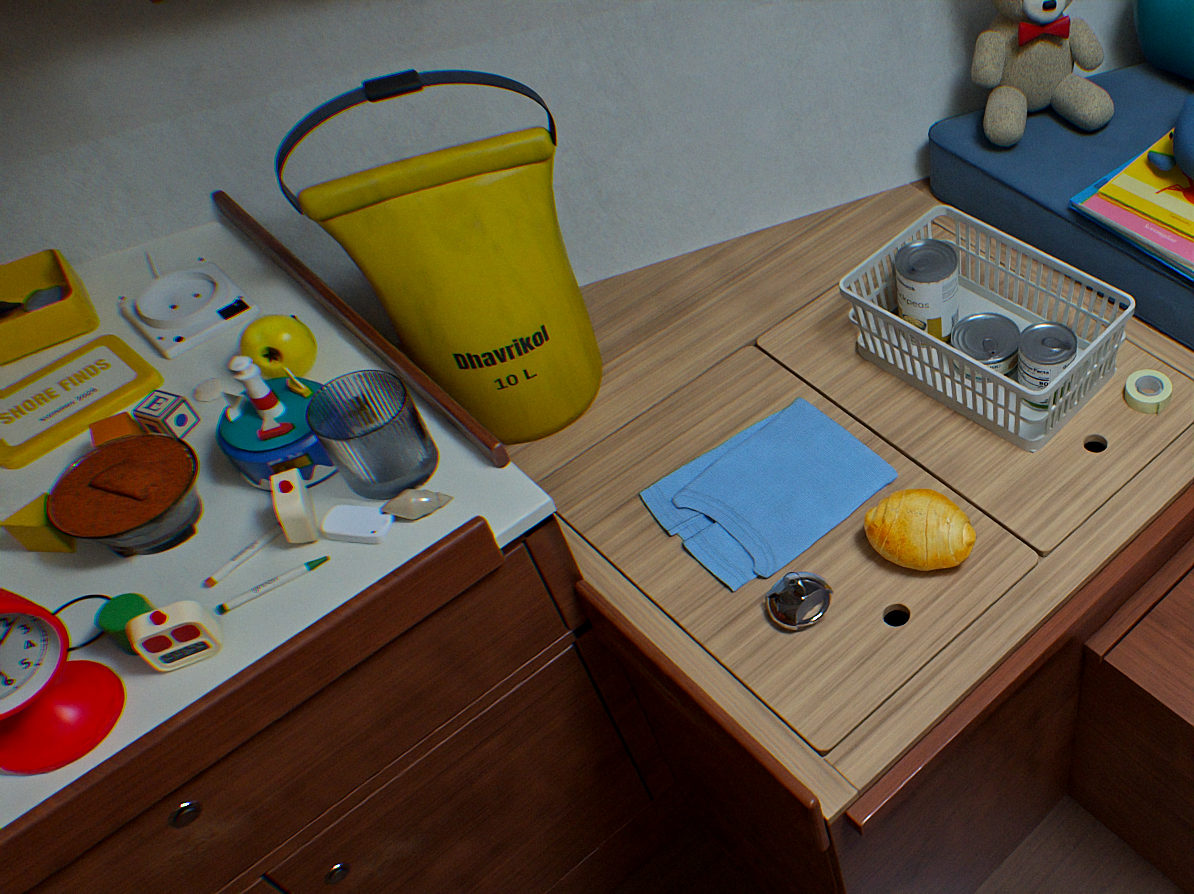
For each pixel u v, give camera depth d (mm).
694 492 1327
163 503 1029
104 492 1036
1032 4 1452
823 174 1635
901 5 1579
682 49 1483
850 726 1162
